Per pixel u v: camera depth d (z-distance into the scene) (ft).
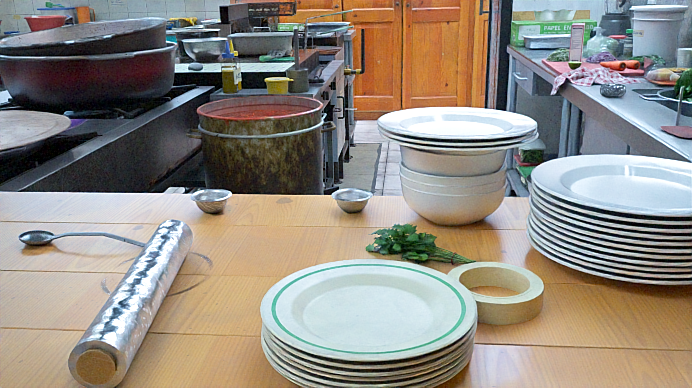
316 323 1.949
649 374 1.894
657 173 2.806
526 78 9.733
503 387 1.848
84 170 5.191
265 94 8.001
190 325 2.222
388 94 19.677
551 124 12.326
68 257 2.810
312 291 2.119
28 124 5.193
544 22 11.140
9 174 5.861
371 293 2.135
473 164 2.864
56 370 1.978
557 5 11.665
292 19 19.232
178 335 2.161
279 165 6.714
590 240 2.368
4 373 1.969
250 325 2.213
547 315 2.237
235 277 2.580
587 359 1.975
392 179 14.043
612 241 2.362
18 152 4.852
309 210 3.327
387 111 19.890
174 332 2.180
